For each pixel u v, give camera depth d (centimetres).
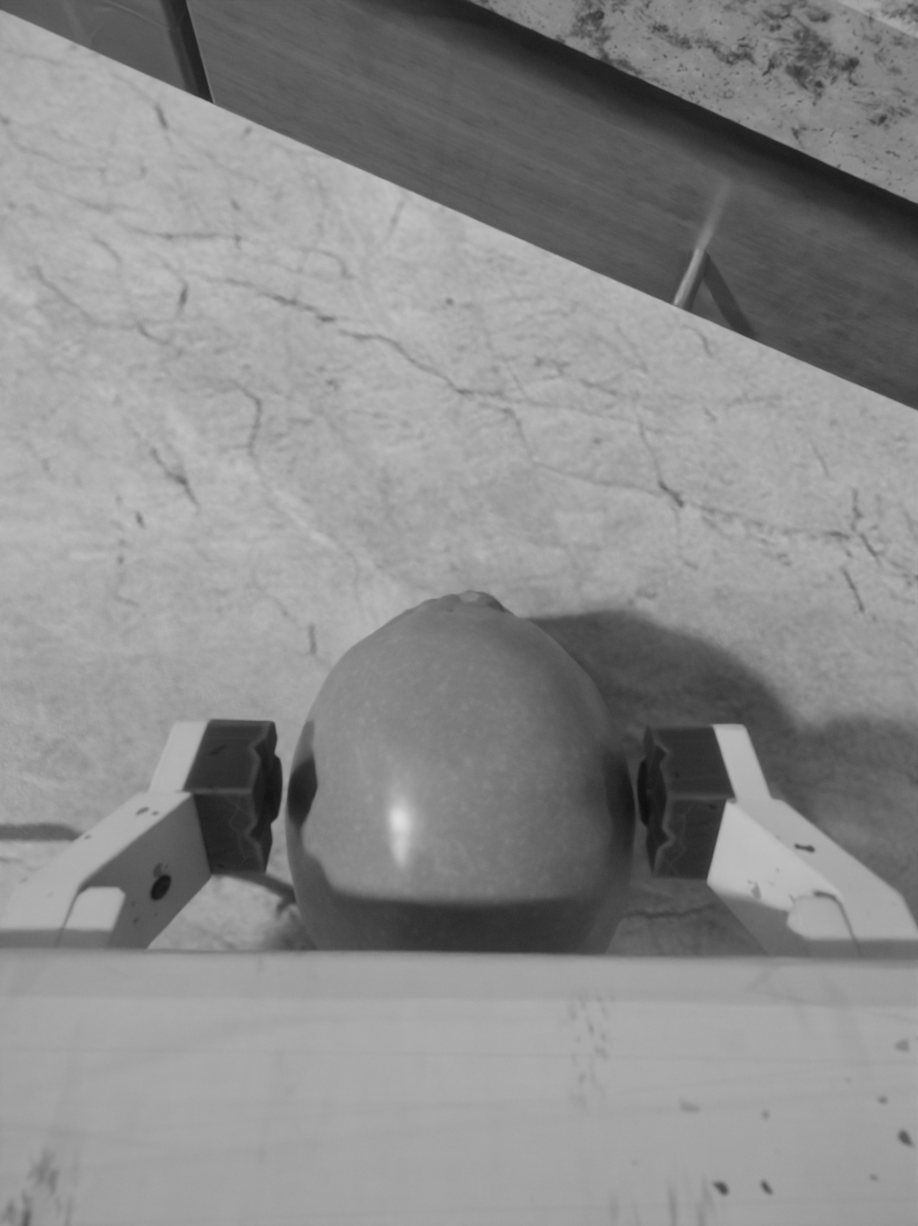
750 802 12.7
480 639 14.2
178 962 9.7
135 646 18.4
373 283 19.6
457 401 19.5
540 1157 8.1
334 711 14.2
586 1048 8.9
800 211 26.7
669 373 20.1
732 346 20.3
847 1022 9.2
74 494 18.6
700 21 18.6
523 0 19.8
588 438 19.7
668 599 19.6
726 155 25.7
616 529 19.6
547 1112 8.4
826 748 19.7
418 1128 8.3
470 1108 8.5
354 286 19.5
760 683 19.6
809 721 19.7
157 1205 7.8
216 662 18.6
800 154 24.6
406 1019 9.1
